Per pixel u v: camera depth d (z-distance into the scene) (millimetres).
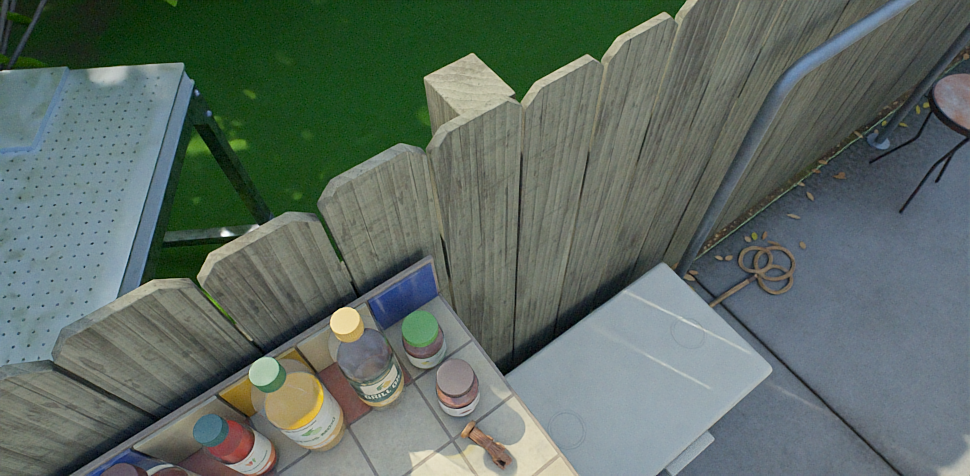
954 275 1928
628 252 1496
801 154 1946
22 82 1302
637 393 1355
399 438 782
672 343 1421
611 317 1460
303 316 765
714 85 1076
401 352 848
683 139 1172
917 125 2293
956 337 1809
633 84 880
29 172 1177
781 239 2008
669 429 1310
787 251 1973
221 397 726
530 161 851
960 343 1798
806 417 1678
